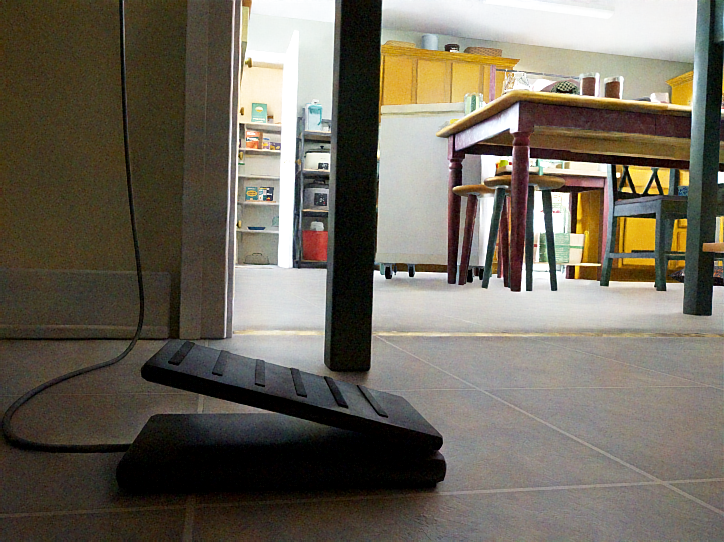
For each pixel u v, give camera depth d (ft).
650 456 1.196
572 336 3.190
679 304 6.415
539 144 10.048
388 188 11.392
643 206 10.520
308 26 21.064
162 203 2.621
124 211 2.590
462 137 9.933
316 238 20.152
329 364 1.987
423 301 5.583
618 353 2.614
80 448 1.068
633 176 15.605
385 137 11.392
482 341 2.869
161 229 2.623
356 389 1.185
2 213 2.493
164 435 1.047
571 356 2.484
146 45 2.587
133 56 2.578
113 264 2.588
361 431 0.970
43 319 2.501
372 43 1.969
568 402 1.646
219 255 2.635
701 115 4.915
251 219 26.695
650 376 2.083
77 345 2.357
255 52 20.683
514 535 0.829
